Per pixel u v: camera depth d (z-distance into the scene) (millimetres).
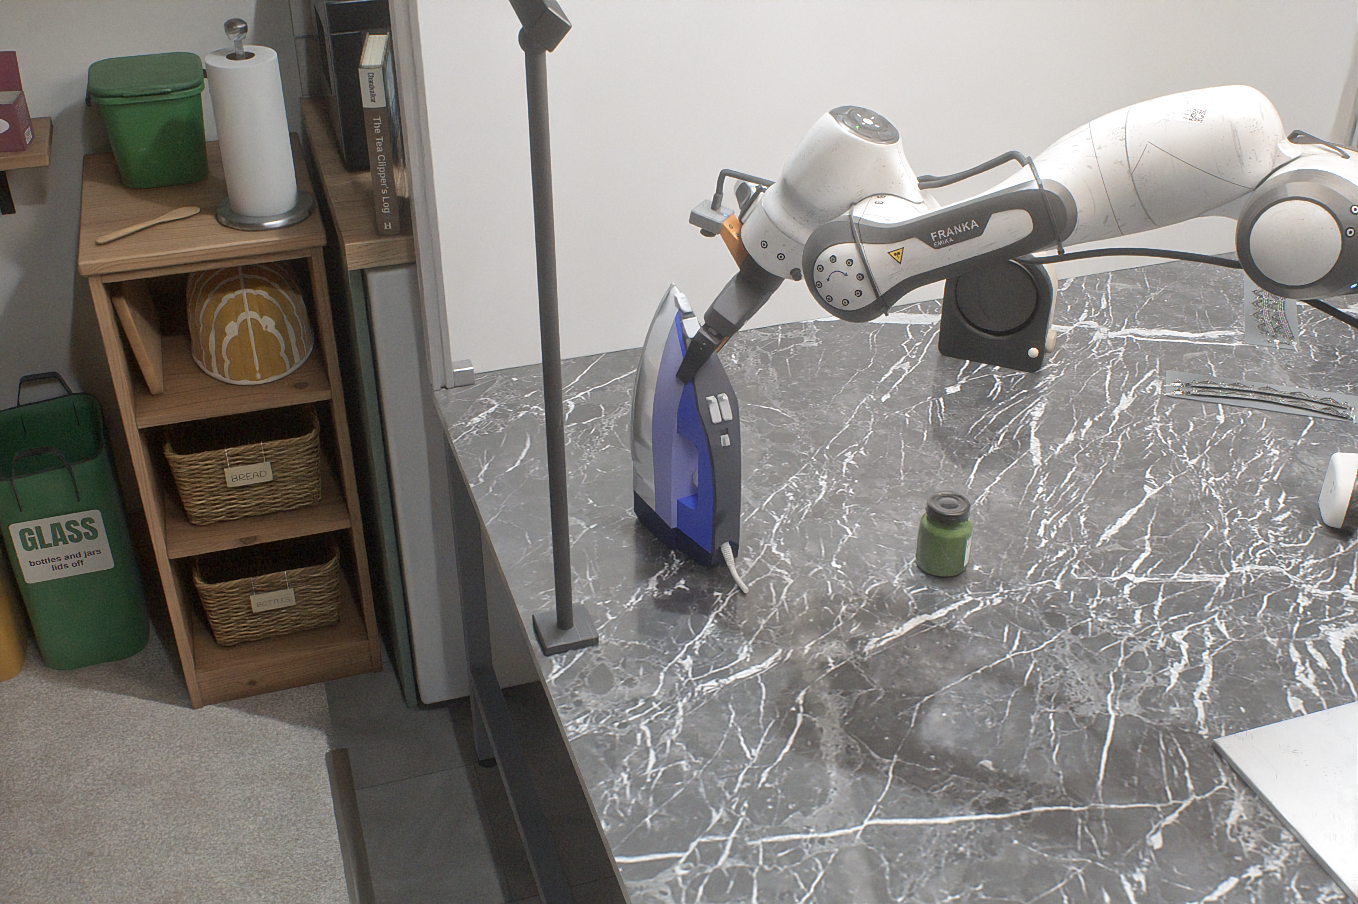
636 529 1757
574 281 2044
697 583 1669
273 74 2067
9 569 2622
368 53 1939
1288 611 1628
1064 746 1451
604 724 1477
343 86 2110
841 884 1306
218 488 2372
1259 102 1204
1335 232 1121
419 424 2187
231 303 2256
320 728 2496
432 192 1876
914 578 1678
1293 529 1759
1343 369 2084
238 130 2078
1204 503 1804
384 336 2093
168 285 2549
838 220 1345
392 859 2255
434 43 1806
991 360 2088
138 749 2453
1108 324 2197
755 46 1946
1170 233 2347
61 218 2462
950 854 1335
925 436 1933
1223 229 2379
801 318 2202
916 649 1574
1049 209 1254
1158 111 1234
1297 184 1134
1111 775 1418
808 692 1517
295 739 2473
